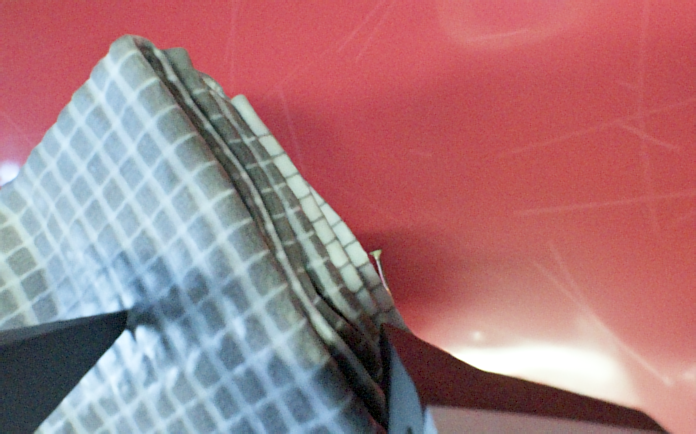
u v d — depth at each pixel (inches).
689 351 6.62
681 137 7.19
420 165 8.50
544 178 7.70
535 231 7.57
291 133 9.66
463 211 8.04
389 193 8.60
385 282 8.10
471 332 7.57
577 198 7.46
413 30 9.16
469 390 2.36
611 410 2.31
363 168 8.90
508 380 2.61
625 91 7.58
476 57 8.58
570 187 7.53
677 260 6.87
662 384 6.64
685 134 7.18
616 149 7.43
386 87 9.10
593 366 6.92
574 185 7.52
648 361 6.73
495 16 8.62
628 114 7.49
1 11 13.78
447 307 7.79
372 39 9.45
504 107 8.19
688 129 7.19
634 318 6.88
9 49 13.37
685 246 6.88
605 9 7.97
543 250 7.46
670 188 7.08
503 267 7.62
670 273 6.86
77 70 12.36
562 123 7.79
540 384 2.59
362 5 9.72
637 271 6.99
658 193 7.12
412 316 7.96
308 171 9.32
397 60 9.15
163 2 11.81
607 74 7.73
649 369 6.71
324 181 9.14
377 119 9.02
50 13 13.14
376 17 9.53
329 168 9.16
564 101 7.86
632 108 7.49
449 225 8.07
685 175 7.06
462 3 8.91
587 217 7.35
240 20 10.82
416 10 9.24
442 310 7.81
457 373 2.68
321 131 9.41
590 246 7.25
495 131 8.15
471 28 8.74
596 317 7.03
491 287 7.61
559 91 7.92
